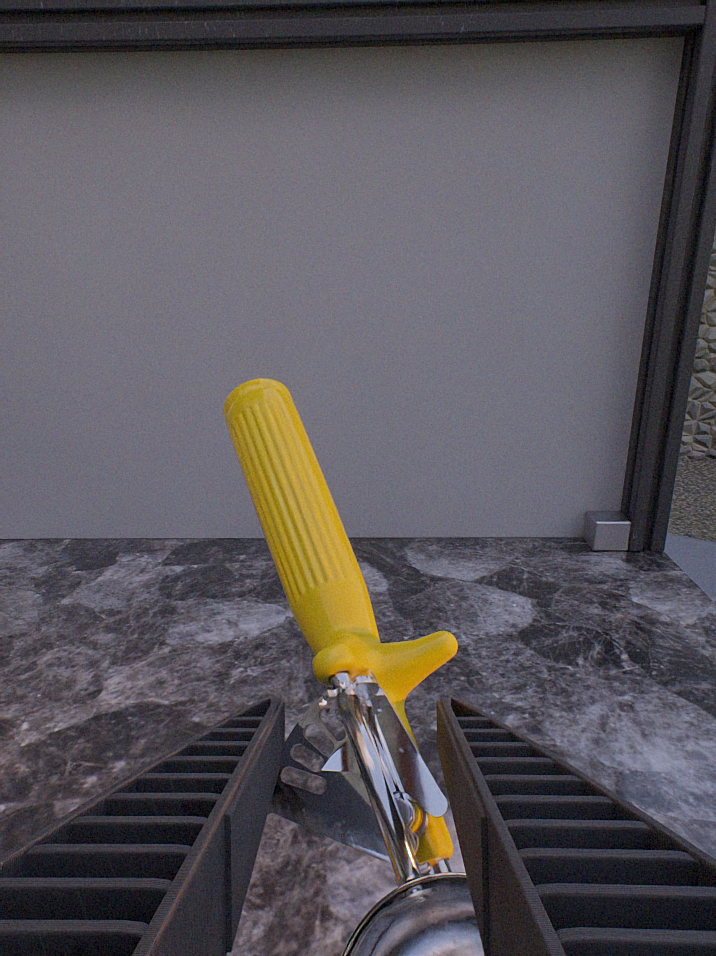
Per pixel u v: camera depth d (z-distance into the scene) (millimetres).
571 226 727
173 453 820
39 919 93
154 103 700
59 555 816
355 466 819
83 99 701
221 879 115
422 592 719
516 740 156
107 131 709
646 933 81
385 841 156
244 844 130
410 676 189
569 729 519
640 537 796
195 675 589
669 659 602
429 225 730
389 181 717
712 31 634
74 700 561
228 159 715
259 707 188
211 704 553
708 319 3401
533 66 681
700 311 713
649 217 722
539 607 687
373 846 163
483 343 769
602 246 733
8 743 515
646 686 567
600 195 717
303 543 217
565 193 717
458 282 748
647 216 722
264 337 773
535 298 751
